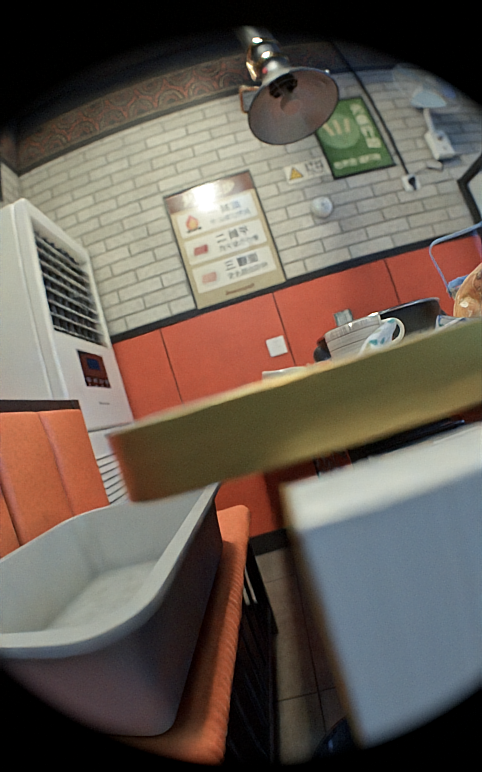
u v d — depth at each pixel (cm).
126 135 164.3
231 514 92.7
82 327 143.3
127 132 164.0
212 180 160.9
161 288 162.3
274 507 158.9
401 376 14.6
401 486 9.9
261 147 161.6
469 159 157.4
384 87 159.7
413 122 158.7
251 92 161.9
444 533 9.5
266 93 91.7
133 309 162.5
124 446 15.6
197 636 39.3
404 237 158.2
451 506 9.5
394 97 159.2
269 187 160.9
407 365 14.6
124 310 162.6
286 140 104.6
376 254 158.2
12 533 58.1
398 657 9.5
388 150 158.0
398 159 158.7
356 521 9.6
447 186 157.7
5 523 57.2
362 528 9.6
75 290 143.6
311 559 9.7
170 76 163.7
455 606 9.5
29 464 68.9
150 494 15.2
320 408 14.7
